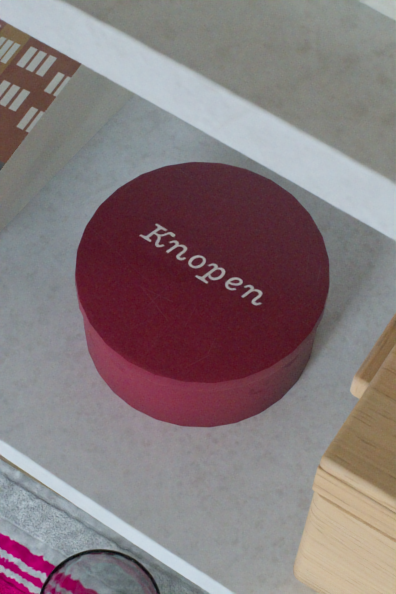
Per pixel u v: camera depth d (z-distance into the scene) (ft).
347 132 0.987
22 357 2.134
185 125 2.353
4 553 3.590
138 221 2.056
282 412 2.101
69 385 2.113
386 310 2.191
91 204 2.272
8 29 2.146
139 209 2.066
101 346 1.985
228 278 2.013
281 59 1.018
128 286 2.002
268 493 2.037
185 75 1.015
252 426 2.088
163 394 2.001
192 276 2.013
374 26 1.036
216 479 2.045
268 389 2.035
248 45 1.023
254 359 1.951
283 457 2.065
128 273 2.013
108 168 2.307
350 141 0.983
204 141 2.338
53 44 1.092
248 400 2.032
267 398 2.064
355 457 1.591
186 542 1.997
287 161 1.023
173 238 2.043
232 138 1.044
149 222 2.056
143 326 1.972
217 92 1.008
